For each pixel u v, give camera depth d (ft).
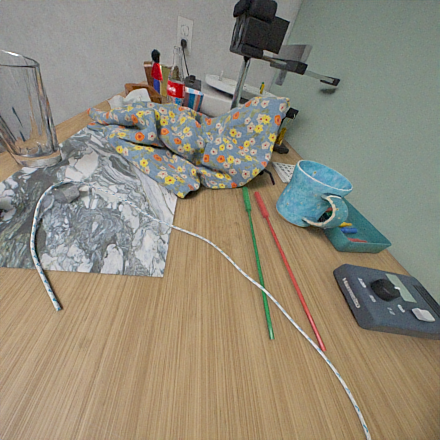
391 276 0.739
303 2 2.349
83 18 2.421
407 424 0.474
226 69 2.879
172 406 0.397
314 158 1.763
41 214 0.665
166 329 0.500
